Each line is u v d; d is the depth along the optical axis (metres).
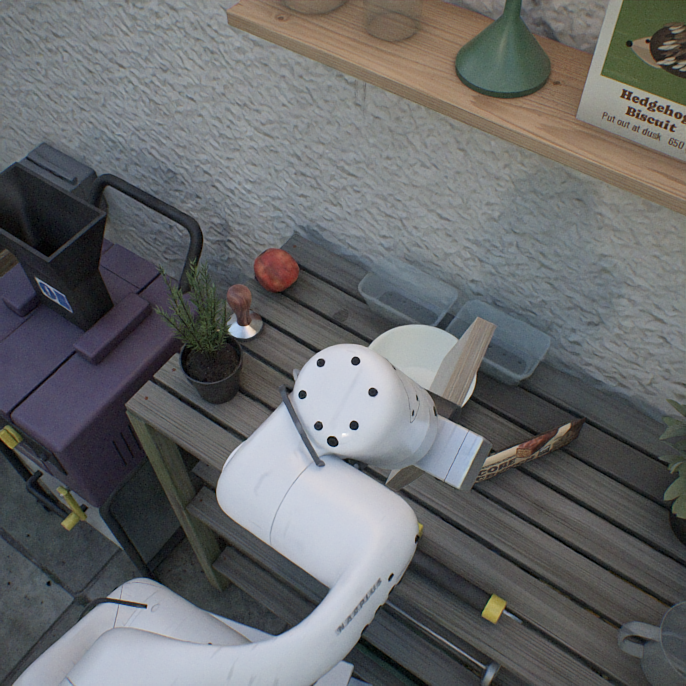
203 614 0.720
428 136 1.069
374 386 0.496
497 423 1.140
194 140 1.430
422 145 1.088
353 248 1.368
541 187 1.012
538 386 1.176
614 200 0.956
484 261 1.182
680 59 0.670
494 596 0.960
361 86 1.078
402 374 0.544
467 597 0.965
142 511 1.679
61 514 1.625
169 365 1.209
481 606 0.957
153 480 1.649
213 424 1.147
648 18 0.662
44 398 1.318
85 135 1.675
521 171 1.013
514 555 1.025
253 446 0.513
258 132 1.296
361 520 0.477
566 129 0.765
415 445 0.571
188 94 1.339
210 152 1.426
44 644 1.794
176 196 1.623
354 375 0.501
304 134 1.227
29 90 1.685
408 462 0.595
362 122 1.128
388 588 0.483
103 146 1.661
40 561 1.910
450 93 0.801
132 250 1.961
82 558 1.912
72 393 1.323
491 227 1.120
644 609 0.981
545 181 1.001
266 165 1.349
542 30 0.853
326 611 0.445
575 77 0.813
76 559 1.911
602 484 1.081
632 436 1.124
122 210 1.830
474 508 1.064
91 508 1.899
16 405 1.315
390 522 0.478
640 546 1.029
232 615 1.827
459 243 1.187
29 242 1.337
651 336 1.082
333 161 1.231
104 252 1.515
